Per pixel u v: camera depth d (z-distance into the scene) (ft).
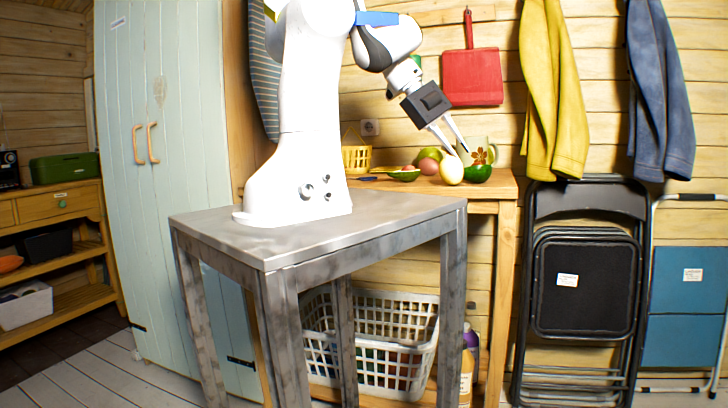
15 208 4.606
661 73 2.901
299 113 1.948
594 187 3.547
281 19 1.858
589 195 3.565
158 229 4.138
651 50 2.845
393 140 4.689
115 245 4.603
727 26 2.911
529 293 3.792
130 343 5.620
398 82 2.887
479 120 4.248
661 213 3.587
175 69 3.622
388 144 4.723
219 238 1.578
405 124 4.595
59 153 6.533
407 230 1.849
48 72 6.128
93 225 7.363
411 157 4.641
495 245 4.427
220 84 3.421
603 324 3.506
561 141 3.184
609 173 3.722
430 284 4.834
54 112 6.357
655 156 2.930
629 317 3.397
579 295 3.627
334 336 3.766
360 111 4.783
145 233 4.260
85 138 7.118
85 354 5.129
